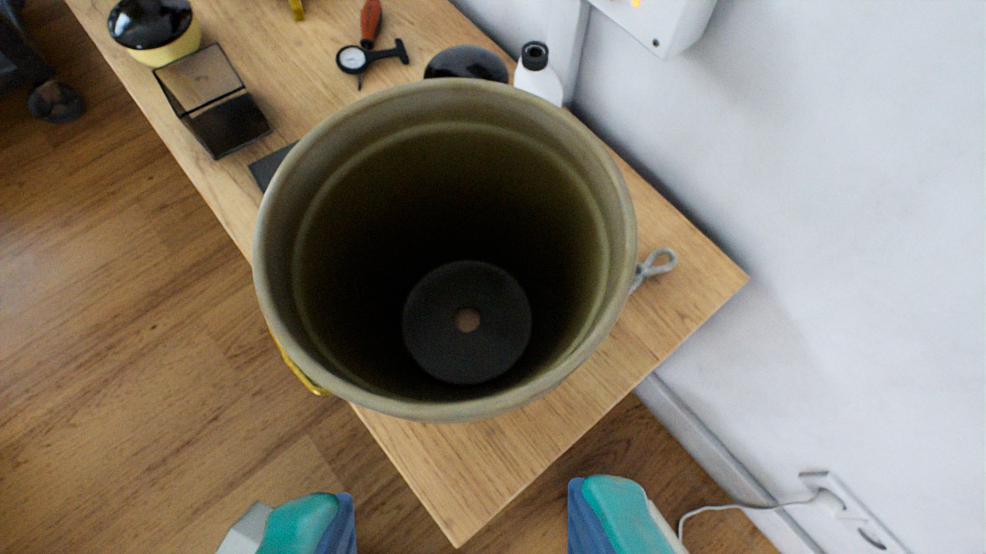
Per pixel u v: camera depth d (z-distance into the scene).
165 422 1.069
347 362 0.348
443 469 0.471
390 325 0.493
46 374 1.099
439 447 0.478
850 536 0.776
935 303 0.418
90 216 1.249
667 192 0.616
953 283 0.395
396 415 0.284
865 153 0.388
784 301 0.568
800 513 0.867
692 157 0.544
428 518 1.014
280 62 0.652
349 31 0.675
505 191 0.454
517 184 0.441
